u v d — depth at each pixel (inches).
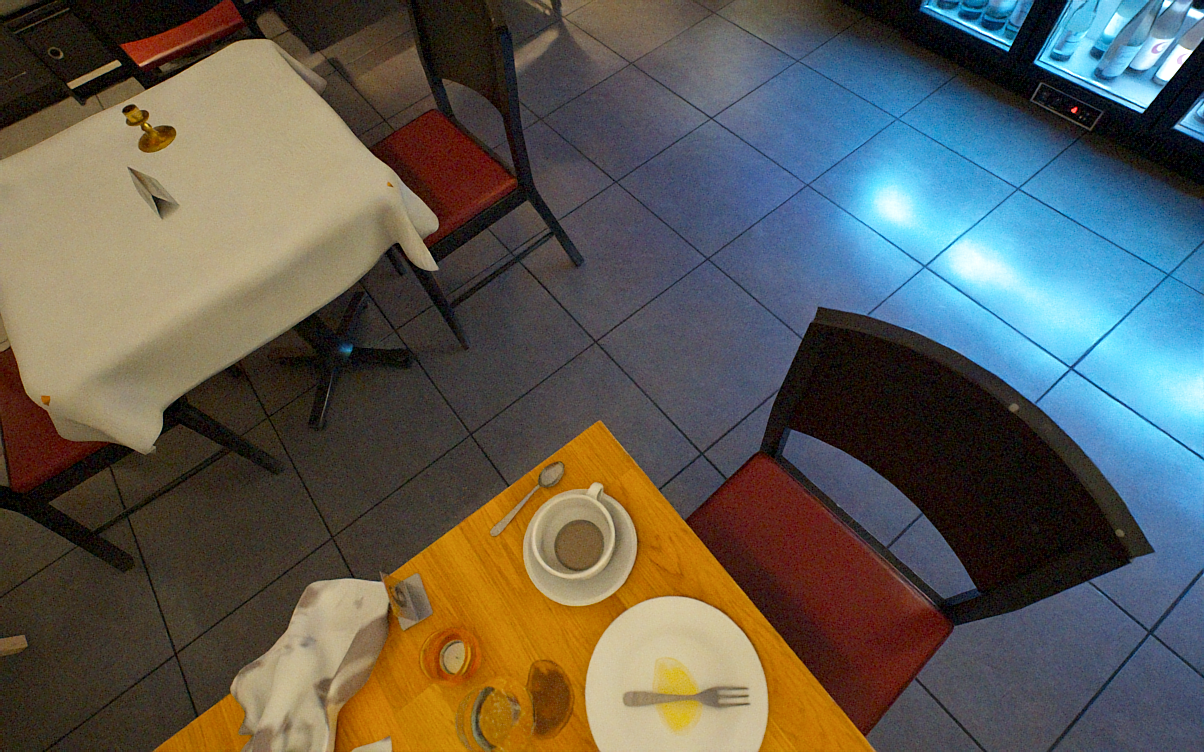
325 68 104.85
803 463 62.44
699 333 71.14
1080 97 76.26
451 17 57.73
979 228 73.86
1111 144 77.78
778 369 67.81
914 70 88.33
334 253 46.65
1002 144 79.80
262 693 29.38
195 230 46.10
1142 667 50.98
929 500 36.93
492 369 71.93
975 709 50.81
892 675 36.90
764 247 76.03
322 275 47.32
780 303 71.88
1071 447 27.34
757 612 29.14
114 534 67.20
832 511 43.57
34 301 43.63
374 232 48.31
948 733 50.22
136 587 63.99
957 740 49.94
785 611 39.34
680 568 30.50
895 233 74.86
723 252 76.36
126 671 59.99
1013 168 77.69
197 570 64.13
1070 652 52.00
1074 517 28.07
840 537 41.01
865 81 88.35
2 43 98.64
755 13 98.82
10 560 67.10
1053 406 62.35
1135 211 72.54
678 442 65.03
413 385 72.10
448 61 62.24
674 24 99.77
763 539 41.57
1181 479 57.66
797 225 77.11
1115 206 73.20
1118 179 75.05
